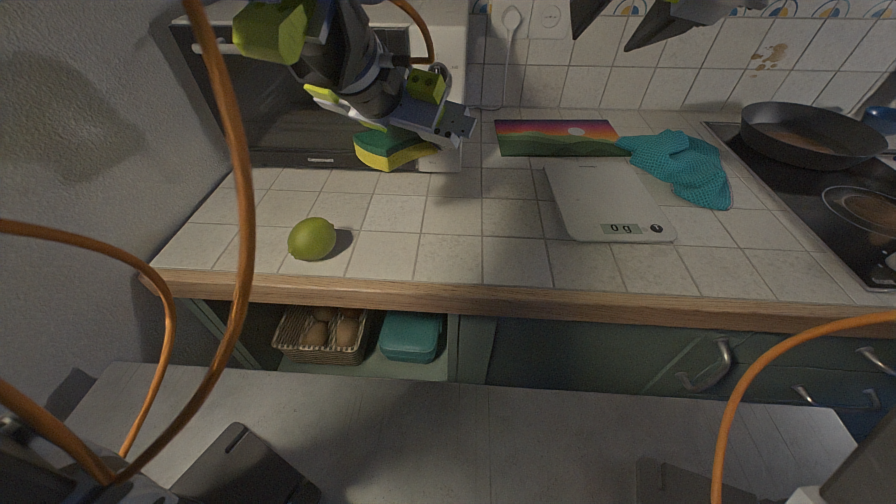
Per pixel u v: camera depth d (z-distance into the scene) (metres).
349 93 0.295
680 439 0.361
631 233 0.525
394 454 0.352
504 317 0.540
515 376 0.709
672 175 0.644
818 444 0.357
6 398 0.119
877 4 0.681
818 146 0.716
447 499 0.326
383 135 0.412
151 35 0.508
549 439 0.361
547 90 0.845
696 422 0.372
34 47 0.372
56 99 0.394
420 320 0.828
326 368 0.822
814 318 0.445
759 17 0.713
